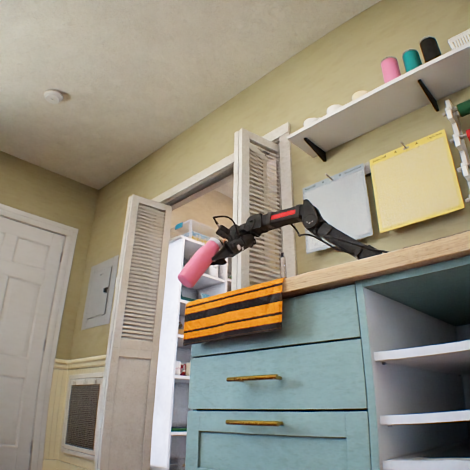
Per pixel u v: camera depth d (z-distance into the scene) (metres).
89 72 2.636
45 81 2.702
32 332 3.231
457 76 1.561
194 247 3.176
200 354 1.243
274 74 2.572
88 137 3.275
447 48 1.728
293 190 2.140
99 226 3.765
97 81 2.712
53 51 2.463
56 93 2.778
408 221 1.583
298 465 0.909
